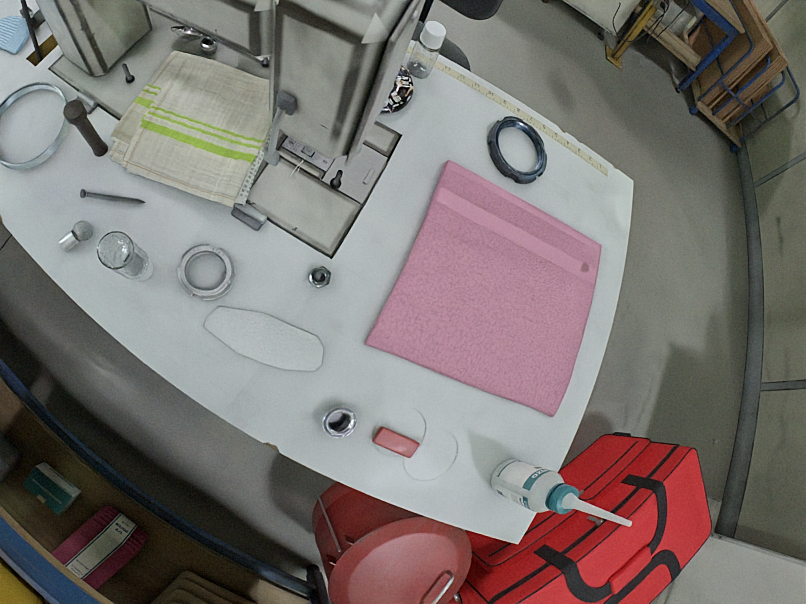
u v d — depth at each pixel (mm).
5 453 608
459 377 316
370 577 368
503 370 309
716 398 571
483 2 809
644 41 1651
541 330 325
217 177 435
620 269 351
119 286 388
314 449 294
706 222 1006
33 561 259
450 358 326
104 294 383
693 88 1350
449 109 494
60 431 731
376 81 240
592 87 1448
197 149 454
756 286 719
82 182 453
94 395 913
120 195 444
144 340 358
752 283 752
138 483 767
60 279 390
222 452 833
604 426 693
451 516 230
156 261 403
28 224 423
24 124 499
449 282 369
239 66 533
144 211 433
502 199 412
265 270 397
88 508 601
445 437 285
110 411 889
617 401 729
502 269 370
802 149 641
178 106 486
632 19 1485
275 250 408
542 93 1430
